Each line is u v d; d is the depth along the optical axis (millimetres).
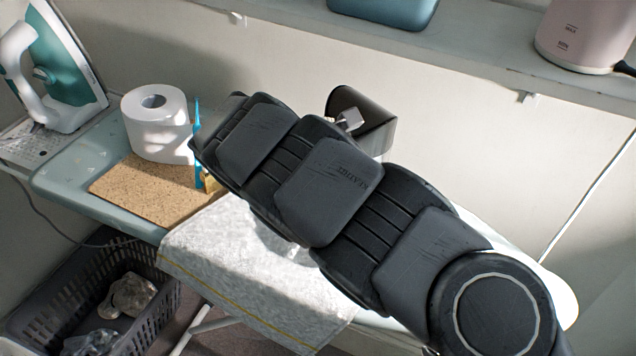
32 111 903
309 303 691
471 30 601
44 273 1401
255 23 867
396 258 208
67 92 940
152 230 769
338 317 686
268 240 764
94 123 991
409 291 205
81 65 932
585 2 496
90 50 1109
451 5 653
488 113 791
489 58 550
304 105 947
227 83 995
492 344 192
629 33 500
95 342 1459
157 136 829
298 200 229
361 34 583
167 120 837
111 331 1479
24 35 827
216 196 827
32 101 889
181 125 819
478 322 194
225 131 286
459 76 769
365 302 210
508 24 621
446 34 588
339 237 219
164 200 812
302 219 225
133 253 1714
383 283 206
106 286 1605
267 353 1503
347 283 209
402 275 206
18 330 1306
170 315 1552
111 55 1090
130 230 781
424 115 846
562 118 744
